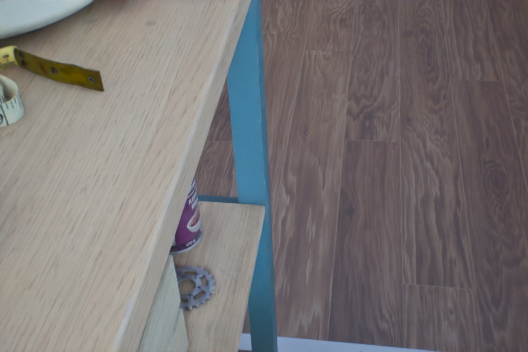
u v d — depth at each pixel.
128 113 0.442
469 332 1.337
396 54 2.113
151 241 0.355
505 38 2.156
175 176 0.394
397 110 1.893
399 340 1.328
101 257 0.348
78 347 0.308
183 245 0.889
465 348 1.310
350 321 1.365
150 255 0.350
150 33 0.520
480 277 1.438
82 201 0.380
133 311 0.326
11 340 0.312
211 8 0.546
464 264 1.466
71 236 0.360
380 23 2.261
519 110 1.871
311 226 1.568
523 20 2.234
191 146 0.421
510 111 1.869
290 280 1.450
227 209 0.955
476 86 1.965
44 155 0.412
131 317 0.324
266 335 1.162
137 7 0.552
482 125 1.828
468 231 1.539
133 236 0.358
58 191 0.387
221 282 0.856
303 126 1.855
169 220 0.380
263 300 1.102
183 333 0.746
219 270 0.871
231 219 0.940
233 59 0.813
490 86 1.962
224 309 0.825
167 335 0.676
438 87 1.969
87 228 0.364
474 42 2.146
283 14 2.334
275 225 1.575
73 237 0.360
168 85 0.465
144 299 0.342
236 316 0.816
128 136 0.424
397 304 1.393
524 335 1.328
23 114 0.444
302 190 1.661
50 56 0.499
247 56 0.808
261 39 0.823
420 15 2.290
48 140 0.424
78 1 0.515
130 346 0.325
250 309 1.121
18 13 0.488
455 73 2.020
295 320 1.372
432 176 1.682
